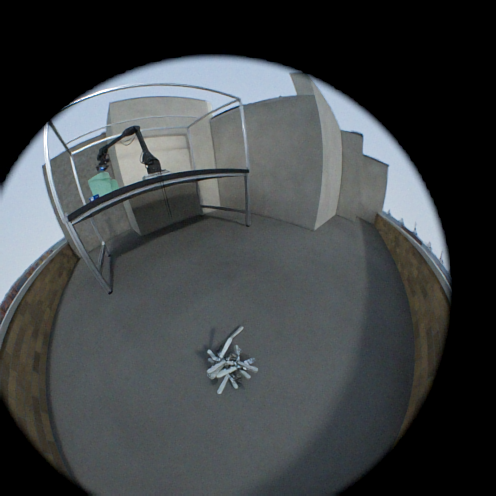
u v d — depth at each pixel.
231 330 0.677
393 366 0.255
